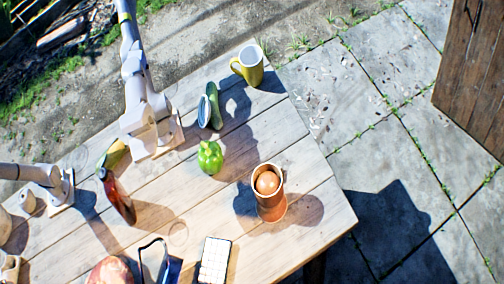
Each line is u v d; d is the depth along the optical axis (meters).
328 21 2.584
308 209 1.112
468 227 1.721
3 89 3.025
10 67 3.158
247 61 1.356
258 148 1.241
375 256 1.773
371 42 2.426
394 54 2.342
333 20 2.581
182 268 1.092
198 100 1.382
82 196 1.277
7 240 1.245
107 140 1.376
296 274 1.570
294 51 2.501
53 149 2.501
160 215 1.188
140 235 1.166
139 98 0.977
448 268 1.652
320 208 1.106
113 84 2.677
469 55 1.654
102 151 1.356
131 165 1.300
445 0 2.527
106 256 1.150
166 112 1.226
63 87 2.783
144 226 1.179
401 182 1.928
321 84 2.327
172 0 3.020
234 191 1.183
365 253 1.791
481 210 1.742
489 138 1.812
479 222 1.715
